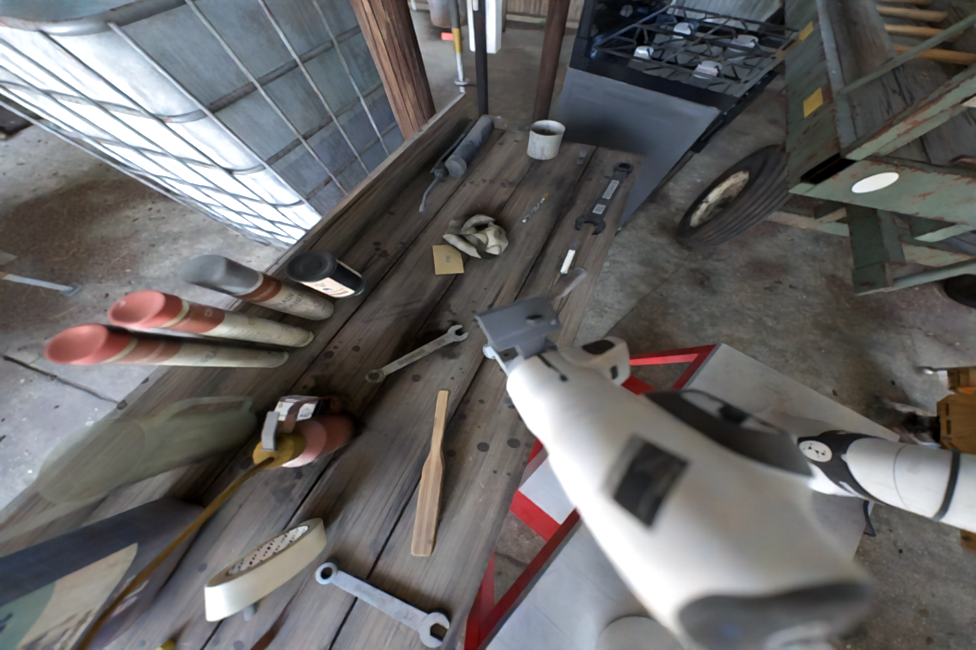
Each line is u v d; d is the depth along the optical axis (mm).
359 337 478
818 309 1434
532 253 568
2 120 2226
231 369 450
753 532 78
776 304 1447
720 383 499
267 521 357
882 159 645
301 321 492
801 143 813
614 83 893
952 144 675
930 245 936
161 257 1577
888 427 1106
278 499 368
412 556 341
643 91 869
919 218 879
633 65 885
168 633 309
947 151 661
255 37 648
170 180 976
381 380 440
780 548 74
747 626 70
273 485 376
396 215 617
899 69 861
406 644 306
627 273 1537
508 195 650
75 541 272
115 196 1812
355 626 312
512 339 194
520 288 528
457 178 677
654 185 1132
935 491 258
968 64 832
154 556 301
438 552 343
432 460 358
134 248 1607
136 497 368
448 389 437
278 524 356
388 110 1108
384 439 403
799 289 1492
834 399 1220
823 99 813
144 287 1481
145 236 1651
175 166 876
